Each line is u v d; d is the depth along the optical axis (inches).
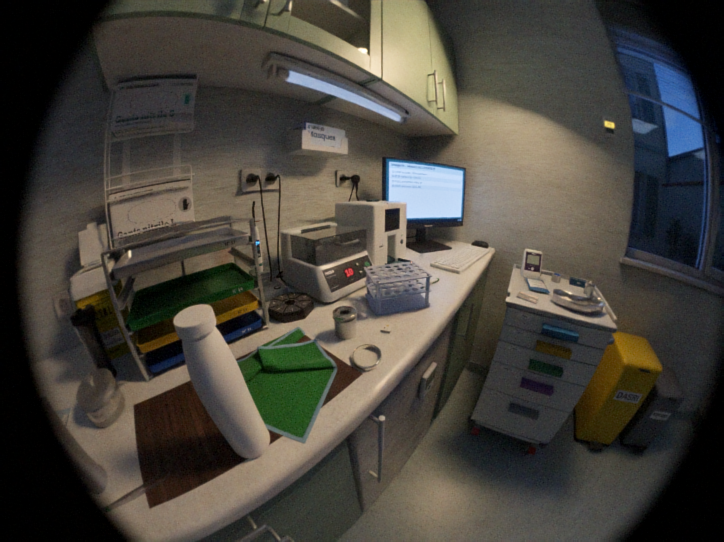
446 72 35.57
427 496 25.30
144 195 12.43
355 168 38.82
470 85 39.73
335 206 33.07
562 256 36.48
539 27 23.73
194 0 4.74
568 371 22.30
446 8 34.65
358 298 24.09
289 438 8.61
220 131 19.30
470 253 38.81
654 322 20.94
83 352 6.86
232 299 17.50
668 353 16.73
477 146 43.36
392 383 13.50
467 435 36.91
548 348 23.27
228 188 22.05
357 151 38.32
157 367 9.55
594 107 23.58
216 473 5.57
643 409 16.03
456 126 42.87
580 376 20.94
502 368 29.51
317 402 11.05
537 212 38.46
